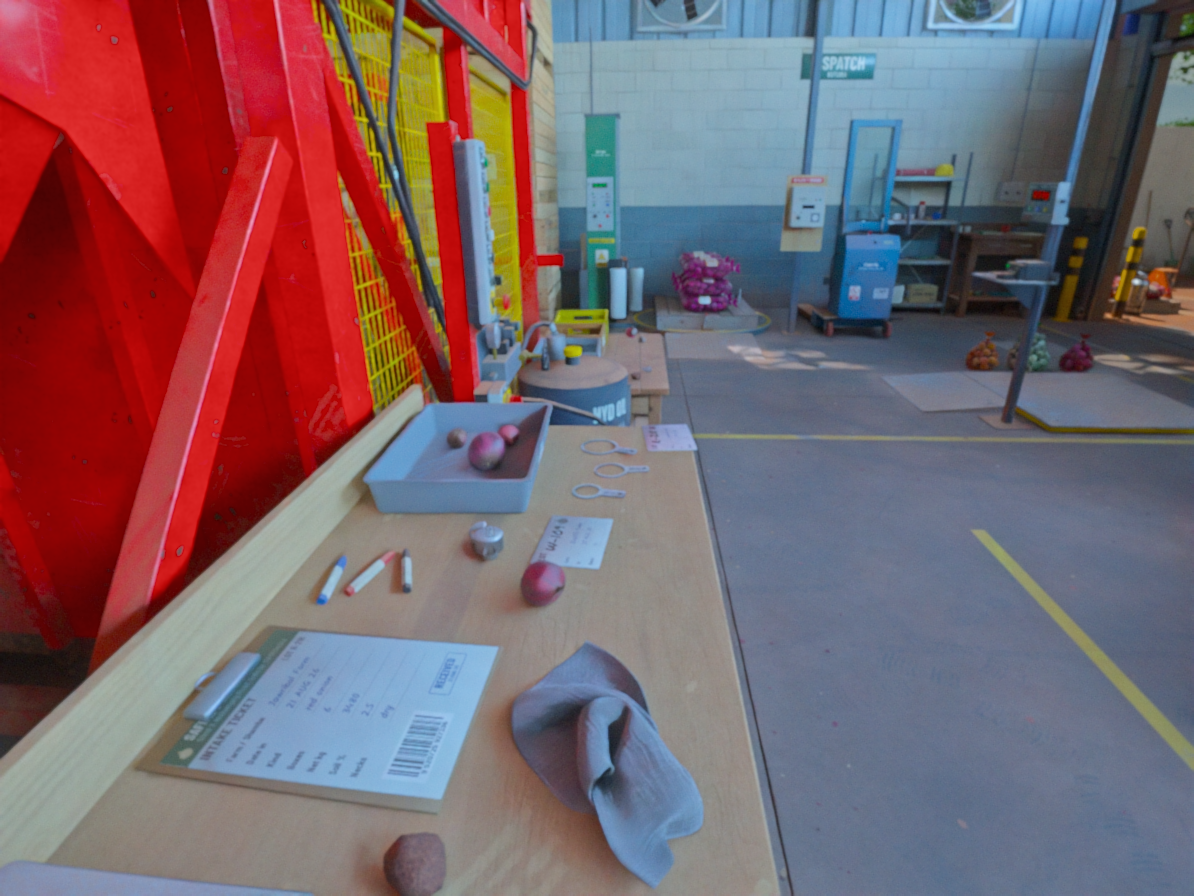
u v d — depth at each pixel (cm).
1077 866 133.2
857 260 574.8
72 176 125.3
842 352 558.7
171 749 61.6
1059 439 363.2
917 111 665.8
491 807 56.3
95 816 55.0
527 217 351.3
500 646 76.0
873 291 585.0
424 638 78.1
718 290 613.4
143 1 116.7
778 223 722.6
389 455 115.6
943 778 155.9
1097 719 171.2
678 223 730.4
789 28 653.1
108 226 133.3
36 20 81.7
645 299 768.1
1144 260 1051.9
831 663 195.8
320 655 74.6
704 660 73.8
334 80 122.5
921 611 218.6
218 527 165.7
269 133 107.3
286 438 153.7
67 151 123.3
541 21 575.7
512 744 62.9
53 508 167.1
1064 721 171.2
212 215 132.7
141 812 55.5
